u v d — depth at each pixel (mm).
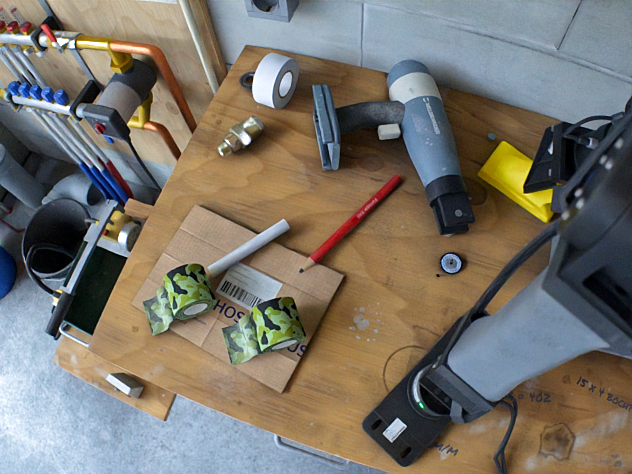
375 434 470
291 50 732
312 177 624
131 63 792
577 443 454
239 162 642
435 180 550
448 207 536
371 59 691
